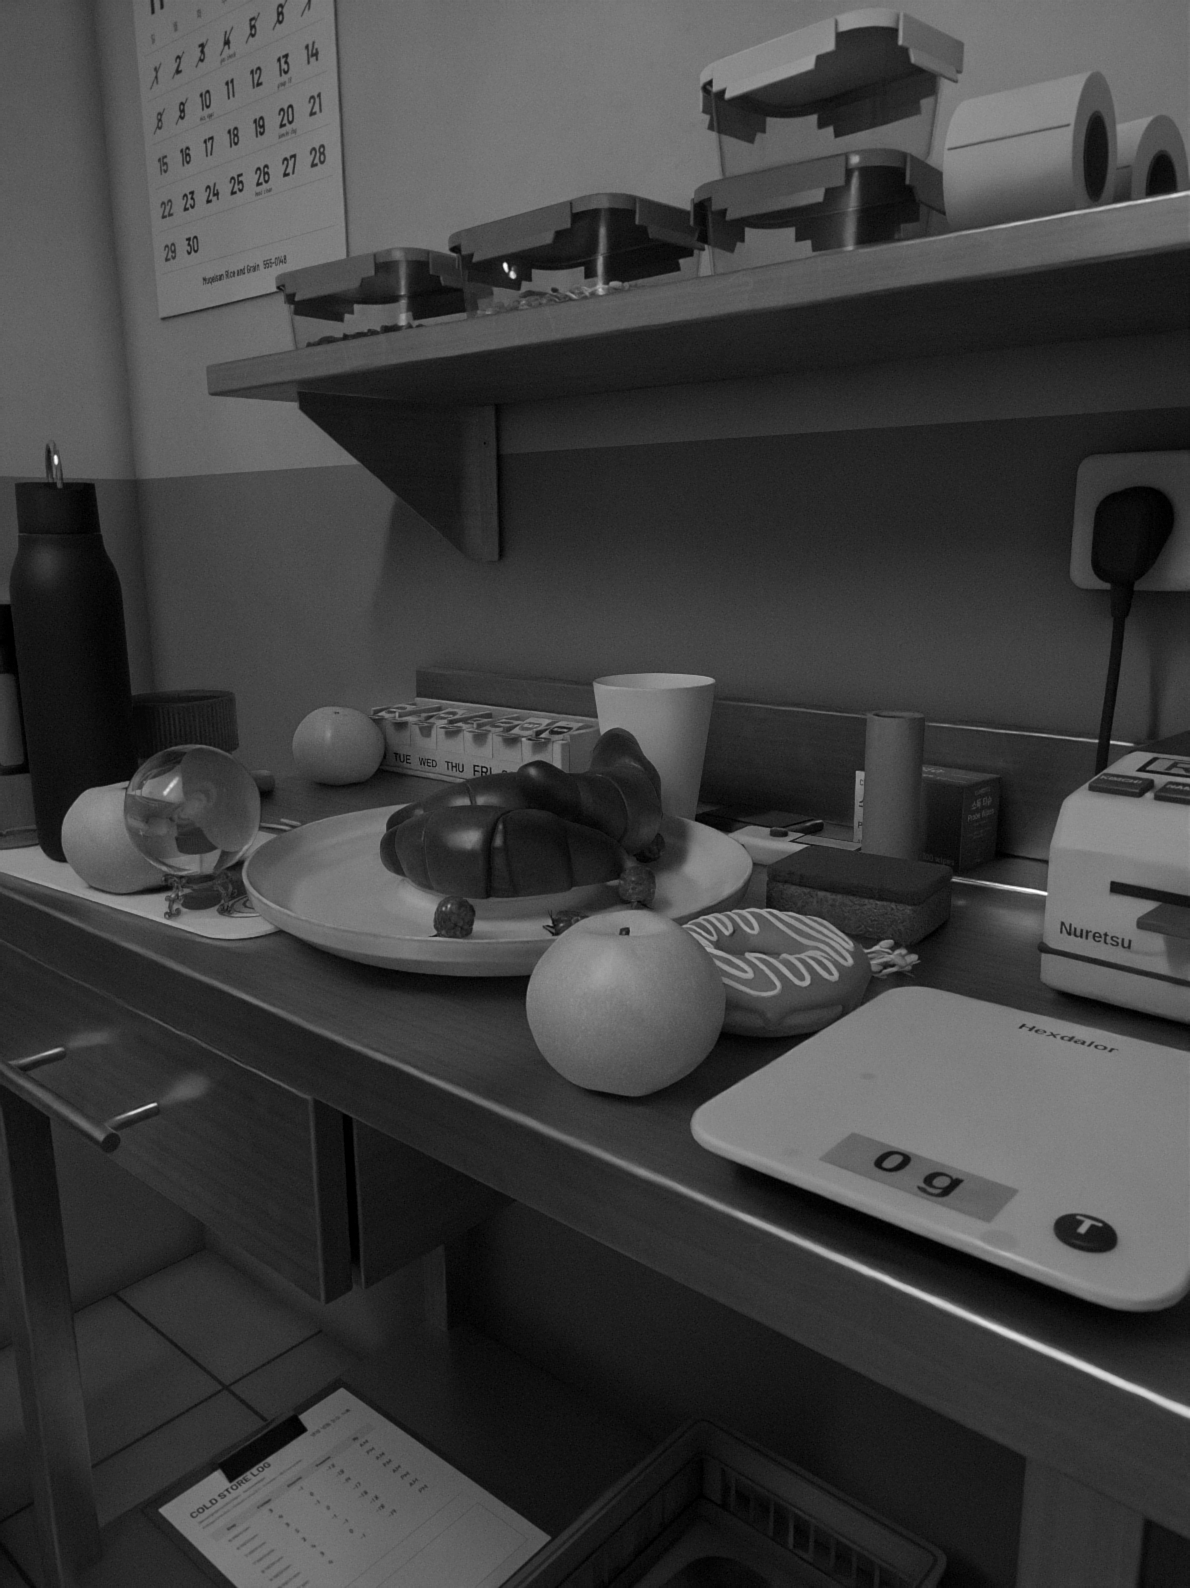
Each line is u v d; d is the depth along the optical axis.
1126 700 0.802
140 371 1.548
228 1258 1.809
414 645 1.279
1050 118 0.576
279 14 1.244
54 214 1.476
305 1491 1.119
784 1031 0.541
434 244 1.157
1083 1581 0.369
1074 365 0.787
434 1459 1.156
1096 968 0.572
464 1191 0.683
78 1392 1.012
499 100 1.073
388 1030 0.563
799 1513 0.998
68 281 1.499
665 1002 0.470
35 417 1.493
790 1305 0.401
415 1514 1.091
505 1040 0.551
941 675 0.886
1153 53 0.726
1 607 0.846
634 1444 1.178
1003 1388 0.352
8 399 1.466
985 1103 0.448
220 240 1.379
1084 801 0.576
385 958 0.594
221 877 0.722
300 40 1.229
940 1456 1.006
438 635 1.250
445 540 1.219
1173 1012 0.550
